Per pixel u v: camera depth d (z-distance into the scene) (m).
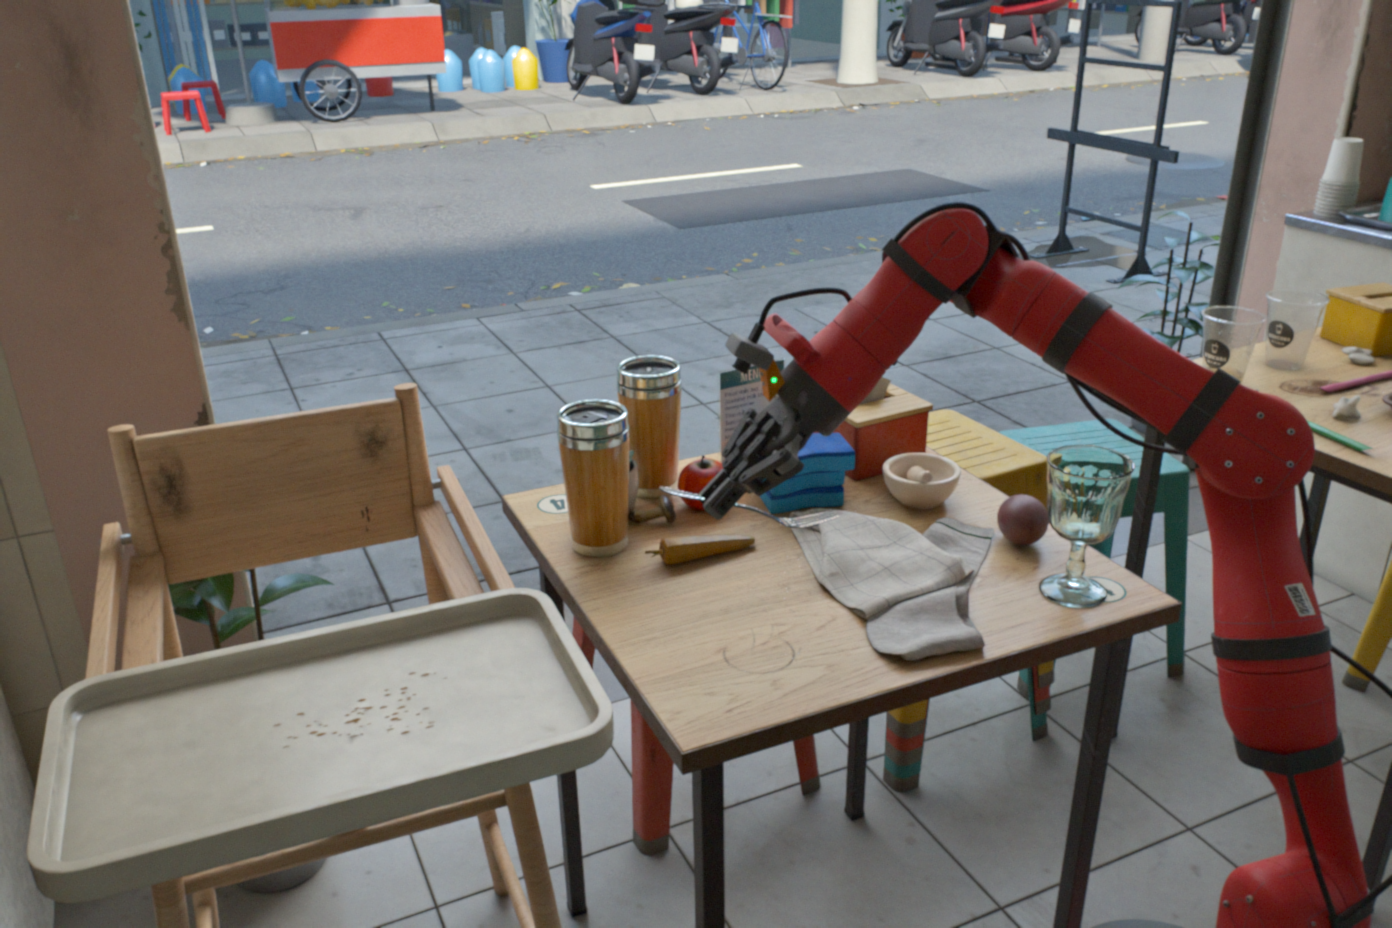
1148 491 1.977
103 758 0.994
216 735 1.020
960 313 4.677
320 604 2.701
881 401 1.600
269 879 1.858
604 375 4.088
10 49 1.501
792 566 1.366
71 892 0.852
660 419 1.485
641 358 1.526
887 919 1.808
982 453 2.022
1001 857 1.926
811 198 7.338
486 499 3.197
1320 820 1.022
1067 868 1.466
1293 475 0.964
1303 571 1.026
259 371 4.186
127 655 1.168
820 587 1.321
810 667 1.177
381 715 1.043
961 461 1.996
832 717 1.119
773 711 1.112
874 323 1.050
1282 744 1.000
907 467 1.542
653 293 5.015
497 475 3.337
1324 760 0.994
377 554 2.917
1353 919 0.999
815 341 1.073
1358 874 1.012
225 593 1.658
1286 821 1.068
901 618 1.247
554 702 1.056
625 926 1.805
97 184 1.601
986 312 1.066
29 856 0.859
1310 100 2.684
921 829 1.989
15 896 1.562
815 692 1.138
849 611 1.273
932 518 1.472
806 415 1.061
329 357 4.313
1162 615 1.273
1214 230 5.887
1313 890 1.006
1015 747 2.184
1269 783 2.081
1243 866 1.045
